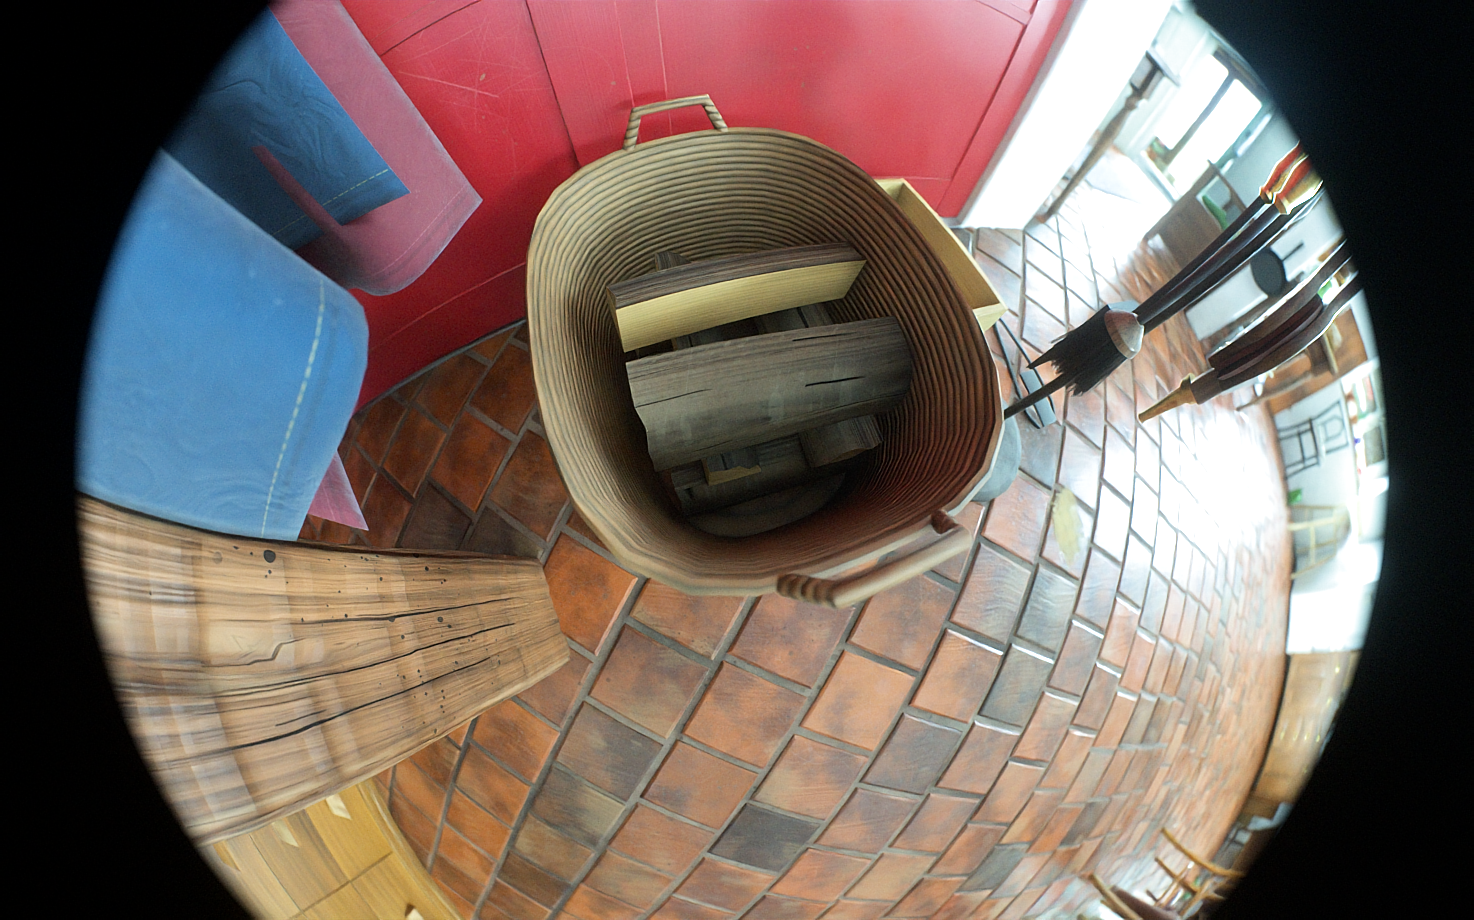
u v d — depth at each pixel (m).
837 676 0.520
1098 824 0.360
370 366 0.535
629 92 0.310
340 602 0.169
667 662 0.527
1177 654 0.468
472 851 0.398
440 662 0.258
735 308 0.392
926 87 0.367
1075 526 0.566
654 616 0.542
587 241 0.394
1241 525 0.541
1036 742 0.466
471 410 0.625
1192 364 0.698
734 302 0.379
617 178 0.355
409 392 0.633
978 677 0.510
